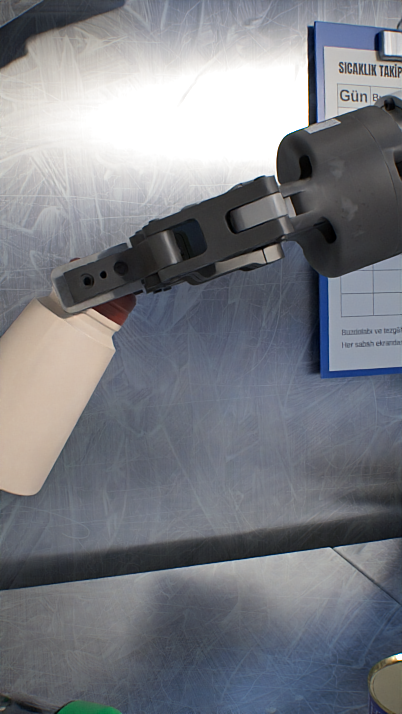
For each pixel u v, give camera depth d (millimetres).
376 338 639
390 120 304
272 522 649
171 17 575
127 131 575
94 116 567
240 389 626
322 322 624
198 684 418
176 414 613
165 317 601
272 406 637
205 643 467
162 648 462
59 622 500
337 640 466
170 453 615
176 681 422
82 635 481
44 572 596
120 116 573
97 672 434
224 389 622
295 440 647
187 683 420
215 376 619
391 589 541
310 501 658
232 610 514
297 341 637
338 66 608
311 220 297
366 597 529
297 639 469
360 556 608
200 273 302
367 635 471
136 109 575
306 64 611
